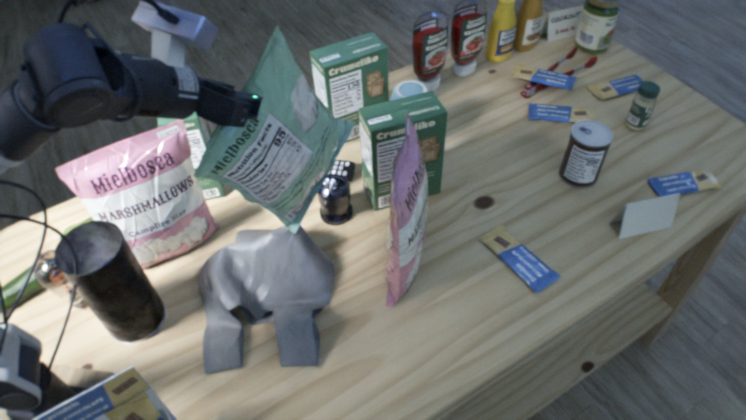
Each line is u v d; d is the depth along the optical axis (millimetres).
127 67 469
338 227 1039
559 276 938
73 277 746
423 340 874
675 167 1114
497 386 1398
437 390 818
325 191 977
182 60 531
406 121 839
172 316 921
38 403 700
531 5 1325
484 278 950
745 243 1951
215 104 540
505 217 1041
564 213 1042
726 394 1571
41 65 422
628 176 1101
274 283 922
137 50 2988
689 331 1726
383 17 3116
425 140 968
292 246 916
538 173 1116
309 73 2772
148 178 858
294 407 809
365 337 882
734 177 1089
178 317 919
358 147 1191
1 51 3102
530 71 1297
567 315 895
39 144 460
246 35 3041
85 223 804
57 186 2289
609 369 1658
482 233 1017
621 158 1137
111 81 476
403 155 789
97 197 837
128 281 801
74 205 1104
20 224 1074
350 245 1009
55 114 430
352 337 882
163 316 914
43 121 445
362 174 1134
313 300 928
